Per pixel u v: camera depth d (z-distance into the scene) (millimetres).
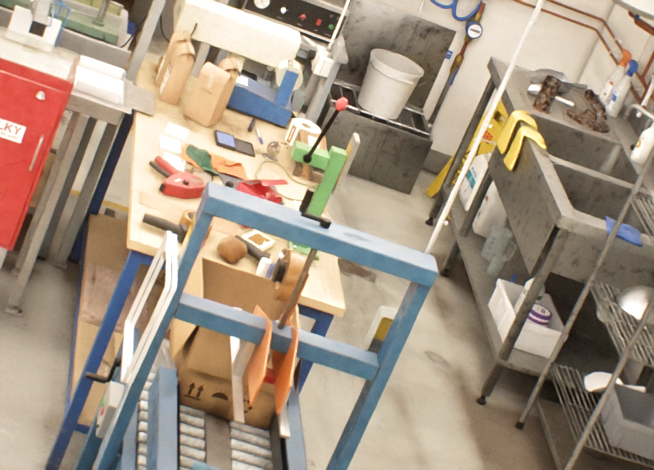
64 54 7032
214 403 5473
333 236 4940
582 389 7443
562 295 8539
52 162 7678
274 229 4915
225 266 5747
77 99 6609
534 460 7458
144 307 6839
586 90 9063
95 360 5917
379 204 9300
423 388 7653
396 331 5073
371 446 7046
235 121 7002
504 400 7844
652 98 8714
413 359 7861
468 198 9023
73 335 6539
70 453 6210
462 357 8066
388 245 5029
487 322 7936
